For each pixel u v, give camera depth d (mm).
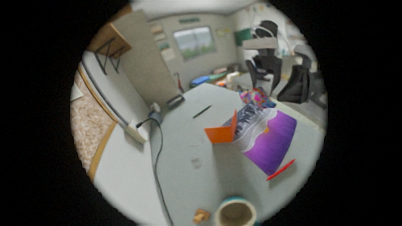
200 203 147
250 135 273
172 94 833
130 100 444
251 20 1111
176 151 330
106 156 116
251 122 315
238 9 1066
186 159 287
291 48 804
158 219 91
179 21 1164
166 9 750
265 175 147
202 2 778
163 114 632
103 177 70
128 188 113
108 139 155
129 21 277
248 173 177
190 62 1834
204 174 223
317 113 142
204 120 430
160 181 228
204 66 2067
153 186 204
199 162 263
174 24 1167
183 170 252
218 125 373
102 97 178
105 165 97
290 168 116
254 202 102
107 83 240
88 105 106
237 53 2347
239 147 256
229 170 208
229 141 280
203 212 115
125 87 435
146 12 601
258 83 526
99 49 148
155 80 679
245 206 102
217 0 730
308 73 65
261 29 111
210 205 136
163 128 489
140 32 391
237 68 2328
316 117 142
